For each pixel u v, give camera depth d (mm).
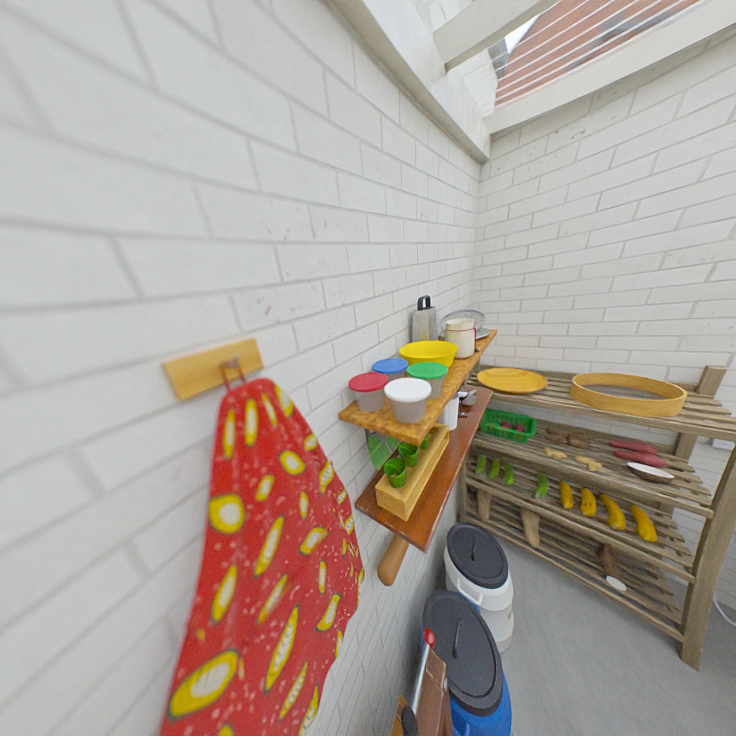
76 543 323
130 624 377
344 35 569
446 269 1240
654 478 1226
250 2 422
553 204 1338
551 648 1409
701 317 1224
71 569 325
